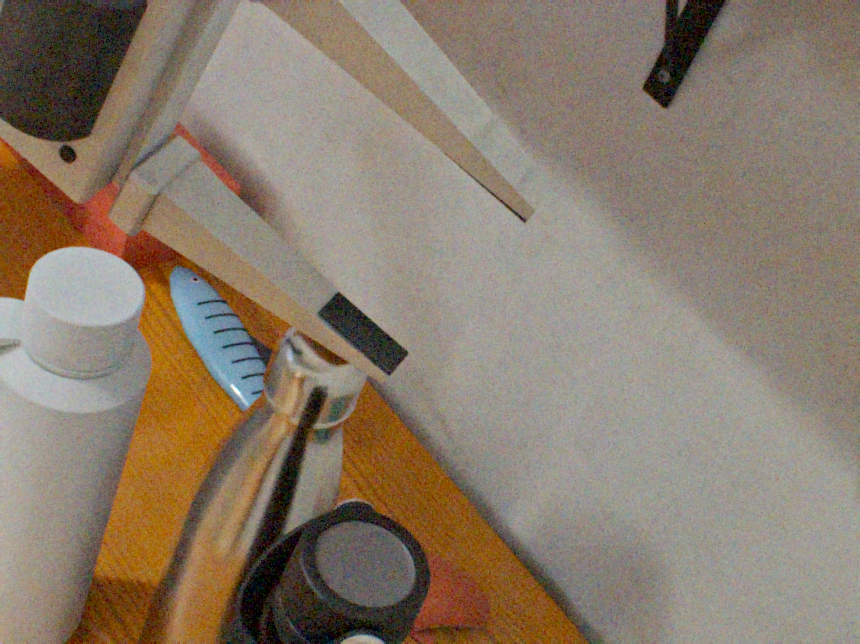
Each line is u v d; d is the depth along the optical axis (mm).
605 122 762
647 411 793
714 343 745
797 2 658
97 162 454
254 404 615
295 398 581
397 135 891
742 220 712
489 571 864
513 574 868
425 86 395
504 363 871
